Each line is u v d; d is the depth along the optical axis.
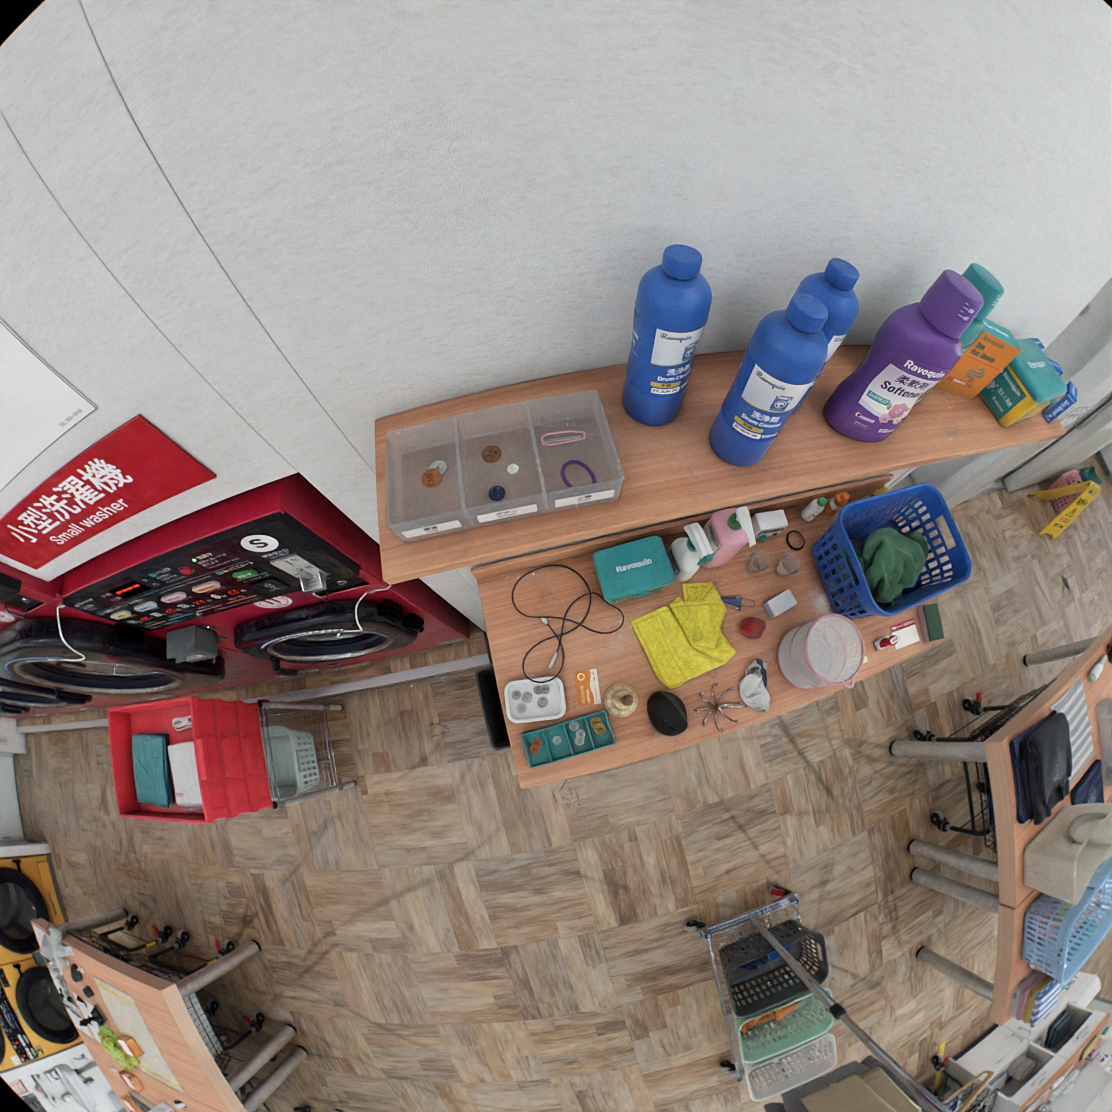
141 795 0.847
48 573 0.471
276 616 0.928
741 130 0.240
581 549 1.079
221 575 0.660
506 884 1.547
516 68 0.177
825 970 1.052
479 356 0.454
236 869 1.484
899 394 0.391
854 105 0.199
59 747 1.571
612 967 1.405
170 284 0.228
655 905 1.508
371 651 1.313
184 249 0.209
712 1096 1.063
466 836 1.618
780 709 0.989
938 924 1.319
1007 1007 0.543
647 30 0.155
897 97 0.177
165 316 0.252
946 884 1.194
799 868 1.529
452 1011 1.303
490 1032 1.265
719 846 1.589
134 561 0.546
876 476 1.165
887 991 1.210
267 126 0.156
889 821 1.567
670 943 1.439
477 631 1.813
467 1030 1.264
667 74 0.191
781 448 0.478
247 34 0.083
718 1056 1.178
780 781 1.673
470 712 1.797
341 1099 0.976
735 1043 1.203
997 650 1.813
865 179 0.277
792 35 0.145
